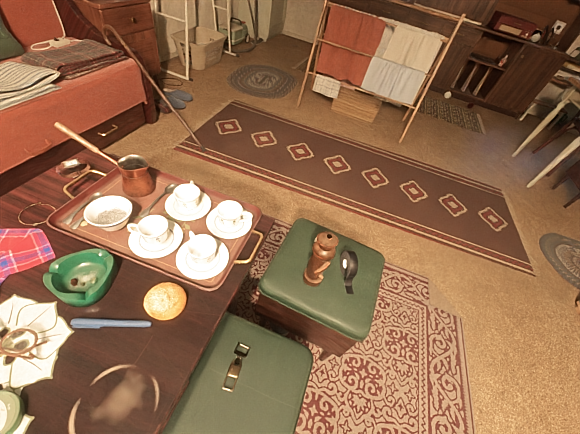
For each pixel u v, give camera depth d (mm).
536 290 1551
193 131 1970
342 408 973
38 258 539
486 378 1151
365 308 803
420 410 1016
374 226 1656
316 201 1710
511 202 2139
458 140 2742
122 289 531
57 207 629
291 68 3220
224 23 3267
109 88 1477
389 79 2275
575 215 2190
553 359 1272
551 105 3379
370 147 2292
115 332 479
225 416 565
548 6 3057
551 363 1256
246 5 3505
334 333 825
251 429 559
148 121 1910
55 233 584
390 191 1923
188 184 677
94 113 1449
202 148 1804
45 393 405
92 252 536
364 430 941
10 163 1165
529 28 2951
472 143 2758
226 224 647
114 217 606
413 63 2190
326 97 2836
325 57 2364
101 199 605
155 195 705
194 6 2818
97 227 609
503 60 3239
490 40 3426
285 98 2633
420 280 1435
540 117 3735
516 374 1188
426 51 2106
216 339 665
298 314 838
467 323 1317
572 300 1551
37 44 1497
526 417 1074
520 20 2933
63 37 1610
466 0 3046
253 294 1205
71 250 565
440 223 1789
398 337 1196
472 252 1658
